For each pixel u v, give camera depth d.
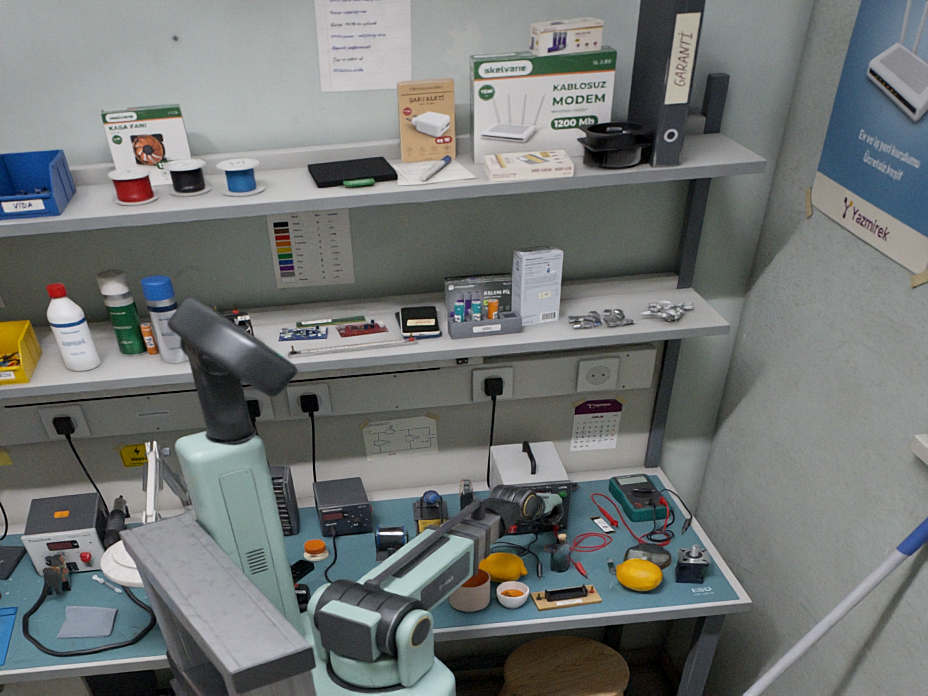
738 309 2.070
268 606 1.293
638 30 1.570
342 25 1.591
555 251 1.768
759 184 1.863
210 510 1.411
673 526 2.133
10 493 2.227
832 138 1.629
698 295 1.933
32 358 1.831
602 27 1.529
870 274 1.587
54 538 2.035
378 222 1.852
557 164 1.560
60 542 2.046
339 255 1.895
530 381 2.088
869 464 1.675
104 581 2.077
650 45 1.523
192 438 1.369
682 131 1.543
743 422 2.149
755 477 2.131
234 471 1.377
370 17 1.586
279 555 1.530
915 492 1.556
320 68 1.637
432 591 1.582
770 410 2.012
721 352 2.150
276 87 1.654
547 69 1.557
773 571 2.114
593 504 2.220
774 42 1.672
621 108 1.732
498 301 1.872
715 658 2.535
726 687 2.489
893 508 1.624
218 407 1.315
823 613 1.919
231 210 1.564
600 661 2.383
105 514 2.177
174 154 1.641
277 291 1.941
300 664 1.237
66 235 1.816
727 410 2.223
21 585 2.101
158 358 1.845
